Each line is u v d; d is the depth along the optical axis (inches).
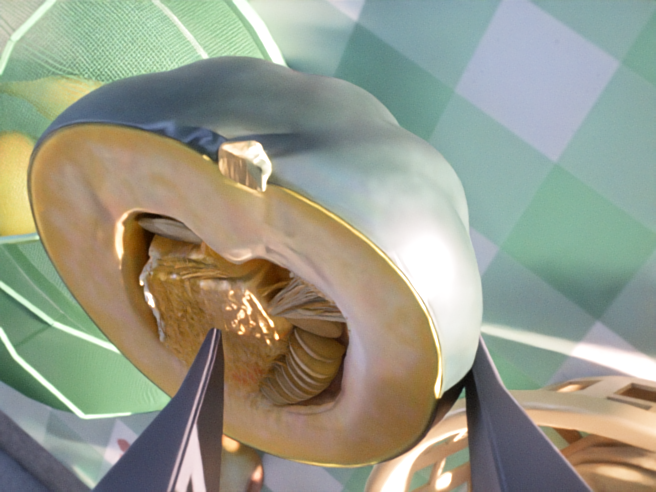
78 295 12.51
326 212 9.01
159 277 11.31
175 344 12.20
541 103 19.05
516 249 20.95
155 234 11.57
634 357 20.63
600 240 19.76
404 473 21.90
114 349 22.42
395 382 10.37
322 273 9.68
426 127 20.73
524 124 19.46
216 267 10.69
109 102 9.92
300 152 9.14
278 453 12.83
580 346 21.24
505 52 18.95
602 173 19.05
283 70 10.40
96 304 12.44
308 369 11.07
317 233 9.28
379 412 10.94
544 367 22.04
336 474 27.84
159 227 10.59
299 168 9.08
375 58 20.61
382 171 9.15
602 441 21.66
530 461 9.37
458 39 19.36
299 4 21.00
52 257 12.15
